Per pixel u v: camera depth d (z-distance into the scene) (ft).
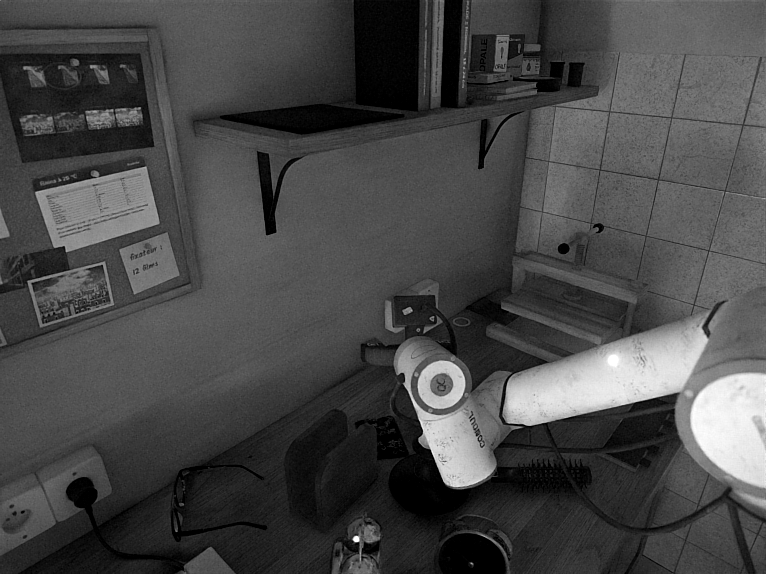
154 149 2.533
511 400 2.408
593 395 2.117
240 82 2.797
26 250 2.261
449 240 4.674
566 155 4.921
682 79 4.086
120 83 2.335
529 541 2.841
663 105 4.235
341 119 2.539
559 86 3.803
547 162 5.073
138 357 2.833
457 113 2.933
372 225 3.882
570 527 2.919
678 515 5.303
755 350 1.242
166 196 2.645
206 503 3.082
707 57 3.929
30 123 2.134
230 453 3.447
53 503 2.595
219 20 2.617
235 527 2.932
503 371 2.690
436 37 2.836
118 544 2.834
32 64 2.081
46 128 2.180
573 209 5.044
